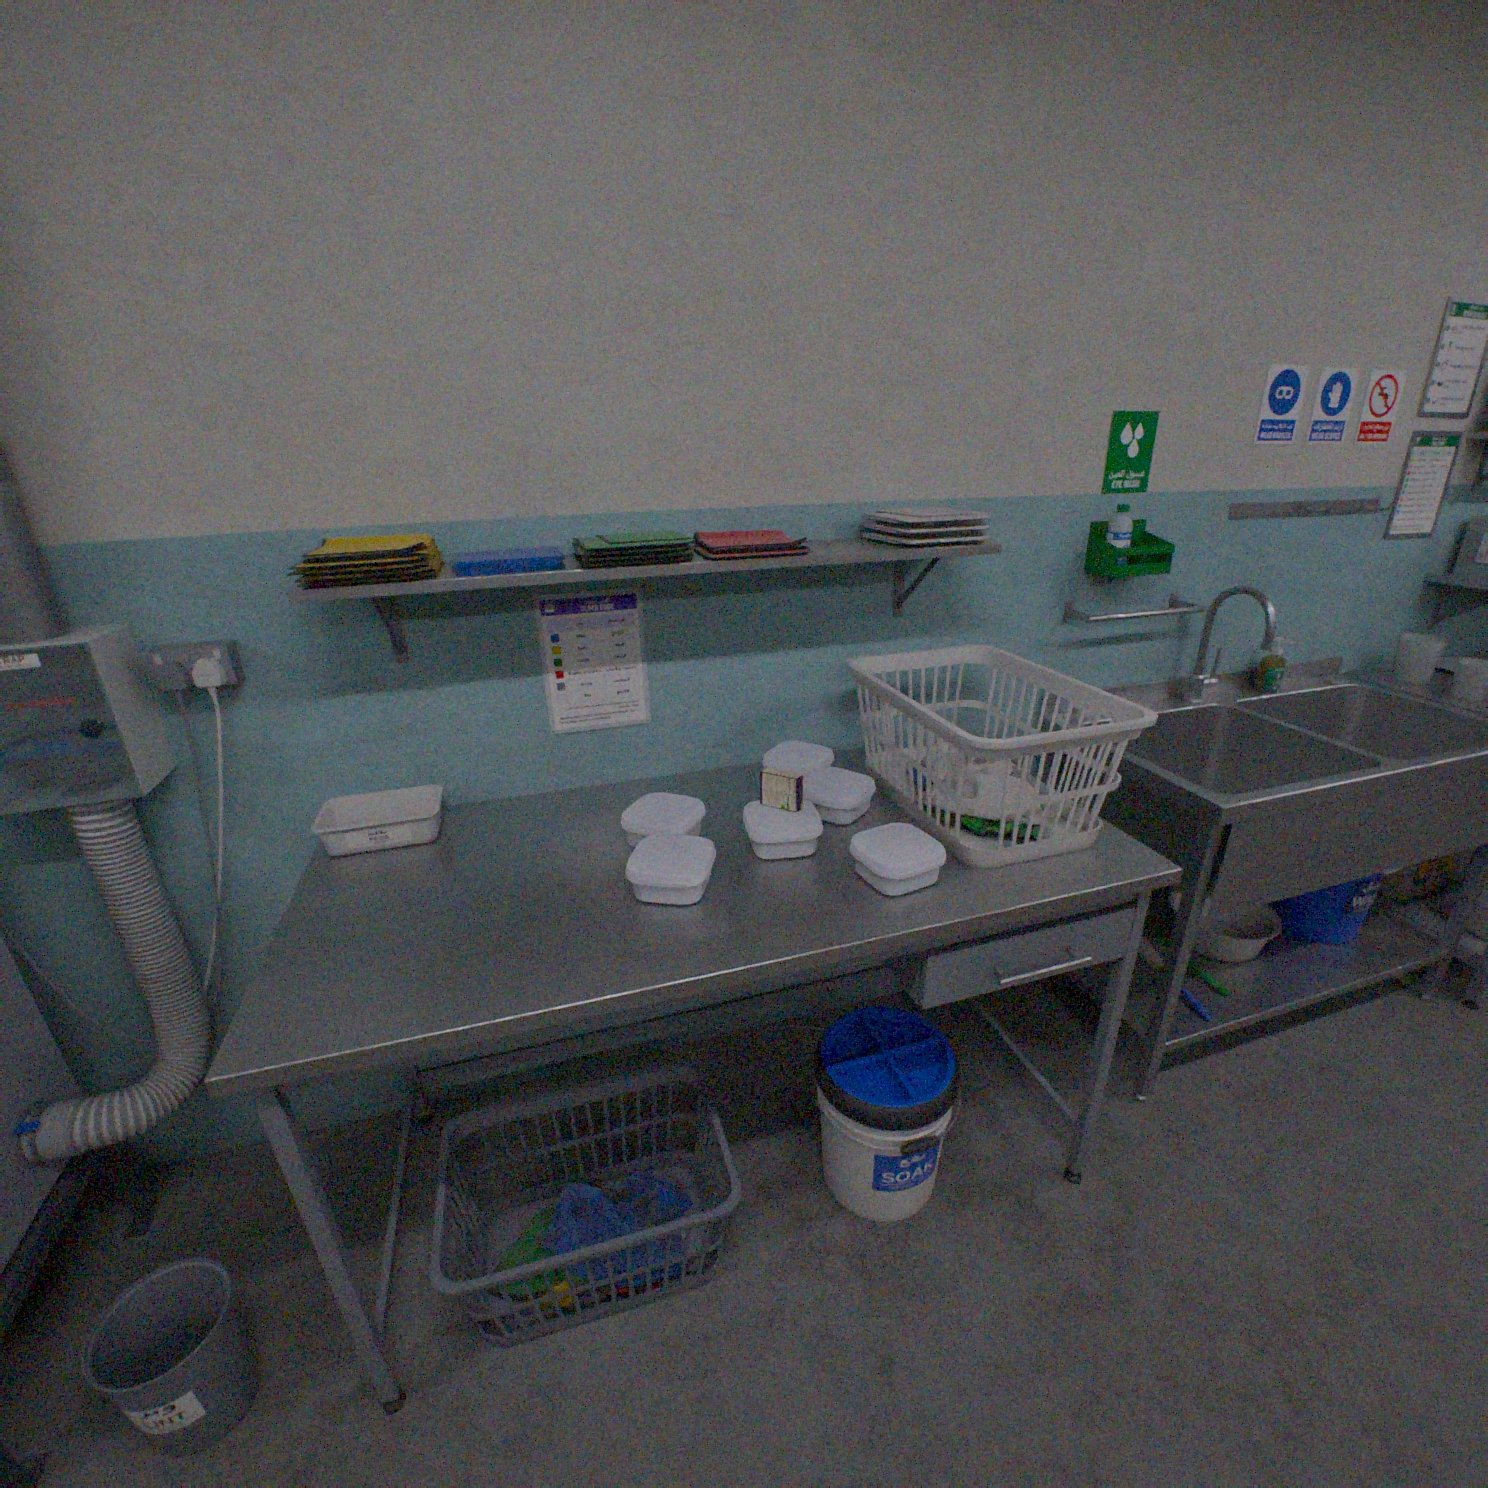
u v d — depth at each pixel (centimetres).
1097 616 189.7
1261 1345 135.9
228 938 162.1
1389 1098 187.6
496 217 129.2
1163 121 157.5
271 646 143.7
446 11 116.6
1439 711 207.6
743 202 139.9
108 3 104.2
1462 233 191.8
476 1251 149.7
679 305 143.3
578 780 173.6
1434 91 173.9
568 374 142.0
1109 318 170.8
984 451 173.7
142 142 111.3
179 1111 173.7
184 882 154.9
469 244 129.5
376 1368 124.3
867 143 142.3
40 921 148.8
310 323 126.8
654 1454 123.5
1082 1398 129.4
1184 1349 136.0
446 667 155.2
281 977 110.8
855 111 139.6
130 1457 122.0
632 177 133.1
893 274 152.9
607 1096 166.5
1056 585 193.7
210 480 130.7
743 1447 124.2
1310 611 225.8
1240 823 157.1
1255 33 156.1
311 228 121.9
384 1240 159.5
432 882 135.4
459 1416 128.8
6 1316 118.8
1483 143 183.5
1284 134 166.7
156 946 145.1
